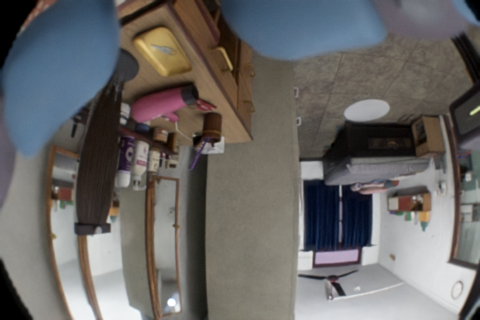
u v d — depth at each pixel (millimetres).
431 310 1032
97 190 271
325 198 4159
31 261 172
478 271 104
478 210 1439
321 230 4100
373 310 1753
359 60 1217
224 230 1002
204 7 549
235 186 1038
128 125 673
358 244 3826
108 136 300
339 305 2164
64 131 373
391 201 3123
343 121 2401
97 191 271
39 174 278
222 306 913
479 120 124
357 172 2324
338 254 4057
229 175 1056
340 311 1984
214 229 1014
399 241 2840
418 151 1964
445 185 1639
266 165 1027
